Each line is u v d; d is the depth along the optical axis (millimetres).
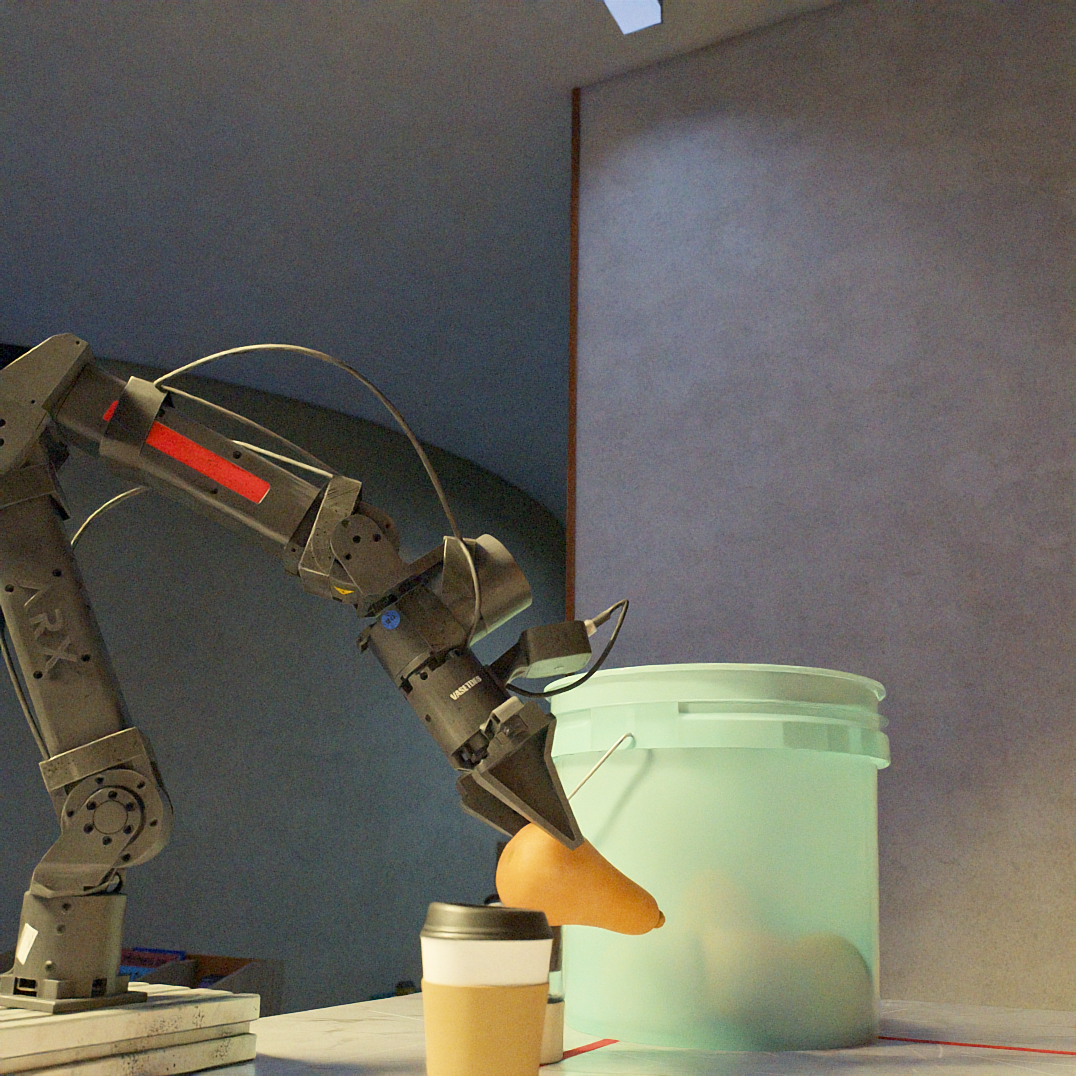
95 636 696
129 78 2736
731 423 2288
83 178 3147
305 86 2754
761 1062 737
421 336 4060
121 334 4091
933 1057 768
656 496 2324
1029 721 1866
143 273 3658
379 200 3228
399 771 4603
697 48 2598
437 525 5046
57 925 635
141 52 2646
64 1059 588
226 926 3970
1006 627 1924
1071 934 1751
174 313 3925
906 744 1950
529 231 3371
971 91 2235
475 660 742
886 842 1921
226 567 4294
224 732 4135
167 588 4159
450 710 717
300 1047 757
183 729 4057
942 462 2057
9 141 2987
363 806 4435
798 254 2322
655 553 2288
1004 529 1971
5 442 698
